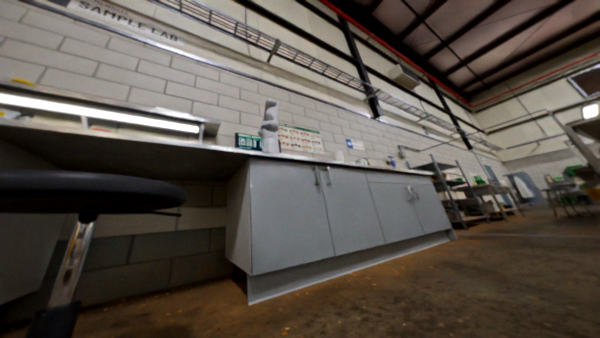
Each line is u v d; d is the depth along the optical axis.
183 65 1.730
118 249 1.026
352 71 3.683
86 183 0.277
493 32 6.105
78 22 1.409
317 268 0.967
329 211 1.085
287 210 0.946
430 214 1.673
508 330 0.470
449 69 7.561
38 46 1.221
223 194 1.436
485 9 5.486
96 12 1.509
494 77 7.994
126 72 1.440
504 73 7.782
